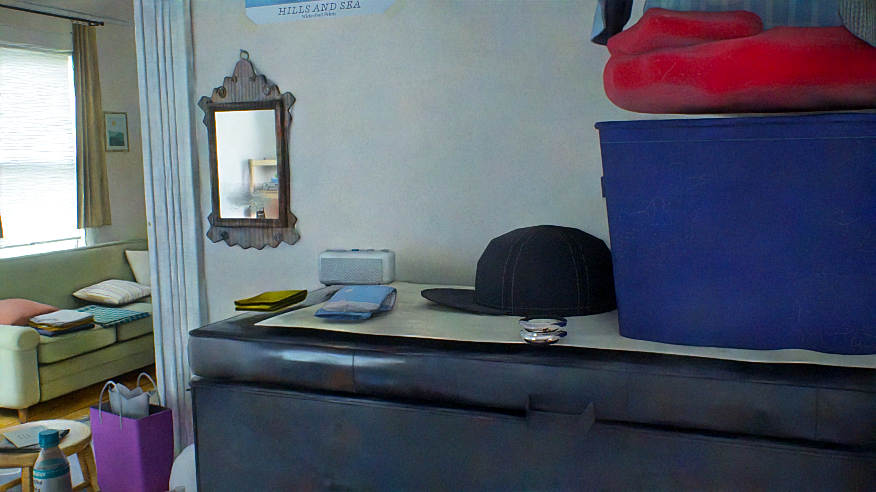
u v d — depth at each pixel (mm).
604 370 858
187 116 1568
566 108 1315
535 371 884
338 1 1443
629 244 870
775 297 832
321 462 1003
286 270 1551
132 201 6363
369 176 1462
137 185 6409
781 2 845
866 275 800
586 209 1322
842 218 796
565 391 872
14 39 5321
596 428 865
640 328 885
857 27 738
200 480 1078
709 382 818
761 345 847
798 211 808
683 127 827
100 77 6029
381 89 1433
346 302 1041
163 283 1645
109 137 6112
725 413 813
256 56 1521
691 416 826
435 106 1399
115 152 6186
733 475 819
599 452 869
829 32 802
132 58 6322
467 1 1356
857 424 769
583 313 1044
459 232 1410
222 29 1542
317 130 1491
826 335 823
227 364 1036
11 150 5355
